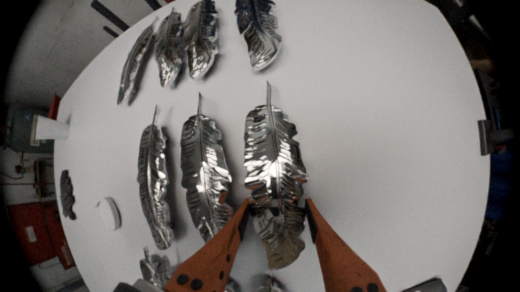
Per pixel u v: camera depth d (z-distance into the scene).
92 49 0.449
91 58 0.506
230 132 0.119
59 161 0.220
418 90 0.091
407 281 0.072
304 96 0.111
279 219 0.085
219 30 0.131
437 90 0.085
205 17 0.109
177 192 0.123
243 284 0.106
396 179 0.092
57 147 0.234
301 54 0.114
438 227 0.073
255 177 0.090
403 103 0.095
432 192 0.081
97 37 0.397
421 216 0.082
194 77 0.110
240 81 0.121
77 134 0.183
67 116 0.216
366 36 0.104
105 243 0.146
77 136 0.182
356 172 0.100
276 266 0.087
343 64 0.107
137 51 0.123
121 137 0.144
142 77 0.145
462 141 0.072
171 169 0.126
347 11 0.109
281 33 0.119
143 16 0.430
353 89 0.105
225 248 0.052
